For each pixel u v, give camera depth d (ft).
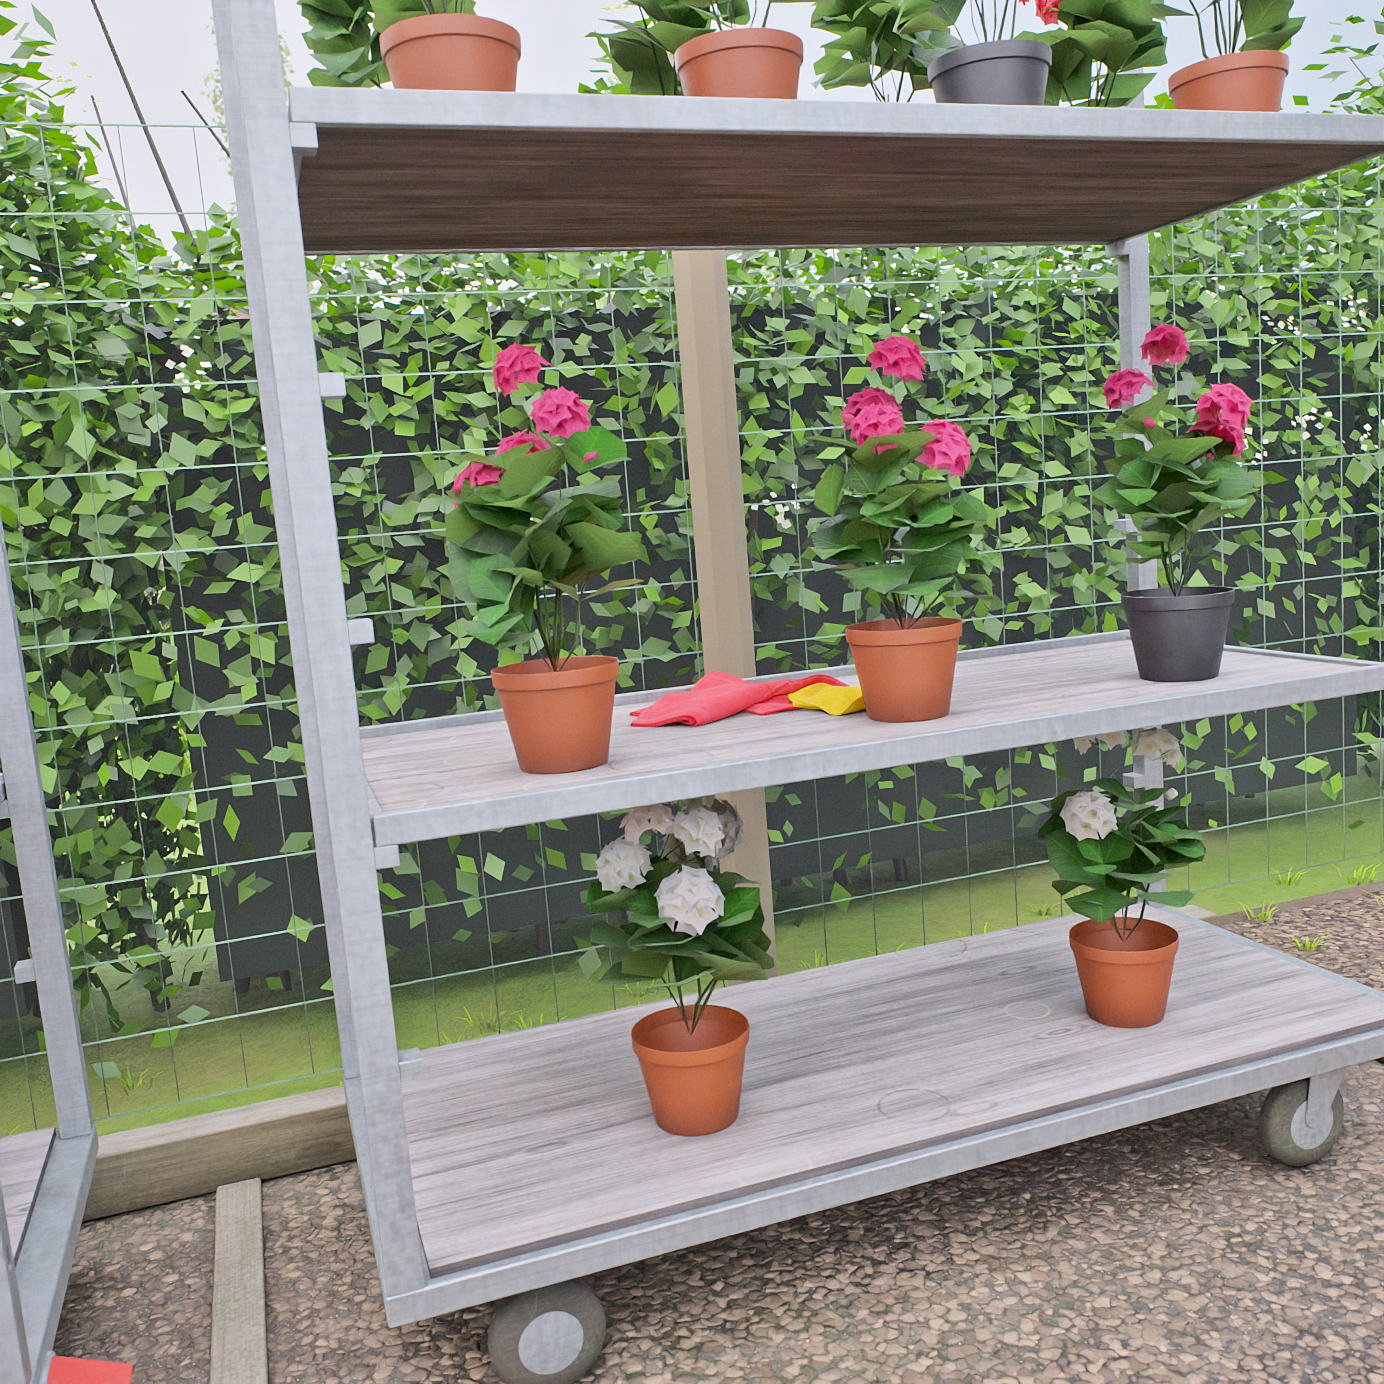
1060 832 5.549
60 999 5.312
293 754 7.226
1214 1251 4.974
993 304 9.019
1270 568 10.066
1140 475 5.338
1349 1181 5.377
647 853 4.836
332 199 4.563
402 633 7.426
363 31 4.974
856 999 6.083
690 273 6.846
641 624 8.423
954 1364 4.455
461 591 4.470
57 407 6.678
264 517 7.588
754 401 7.864
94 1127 5.468
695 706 5.351
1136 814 5.693
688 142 4.197
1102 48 5.754
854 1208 5.469
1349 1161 5.528
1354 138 4.845
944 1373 4.414
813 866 9.030
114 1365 4.045
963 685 5.809
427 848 8.118
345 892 3.910
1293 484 10.051
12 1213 4.724
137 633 7.943
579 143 4.109
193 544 6.909
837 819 9.052
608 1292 5.019
